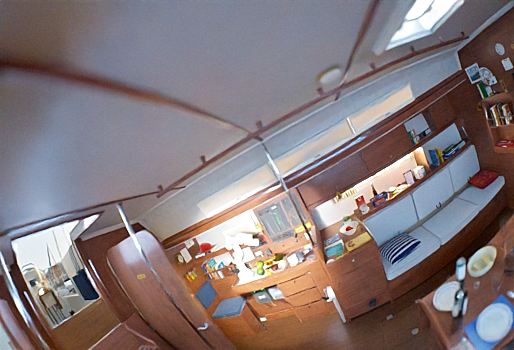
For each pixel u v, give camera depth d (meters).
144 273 1.347
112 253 1.430
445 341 0.377
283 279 2.035
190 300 1.267
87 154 0.457
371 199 2.194
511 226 0.461
